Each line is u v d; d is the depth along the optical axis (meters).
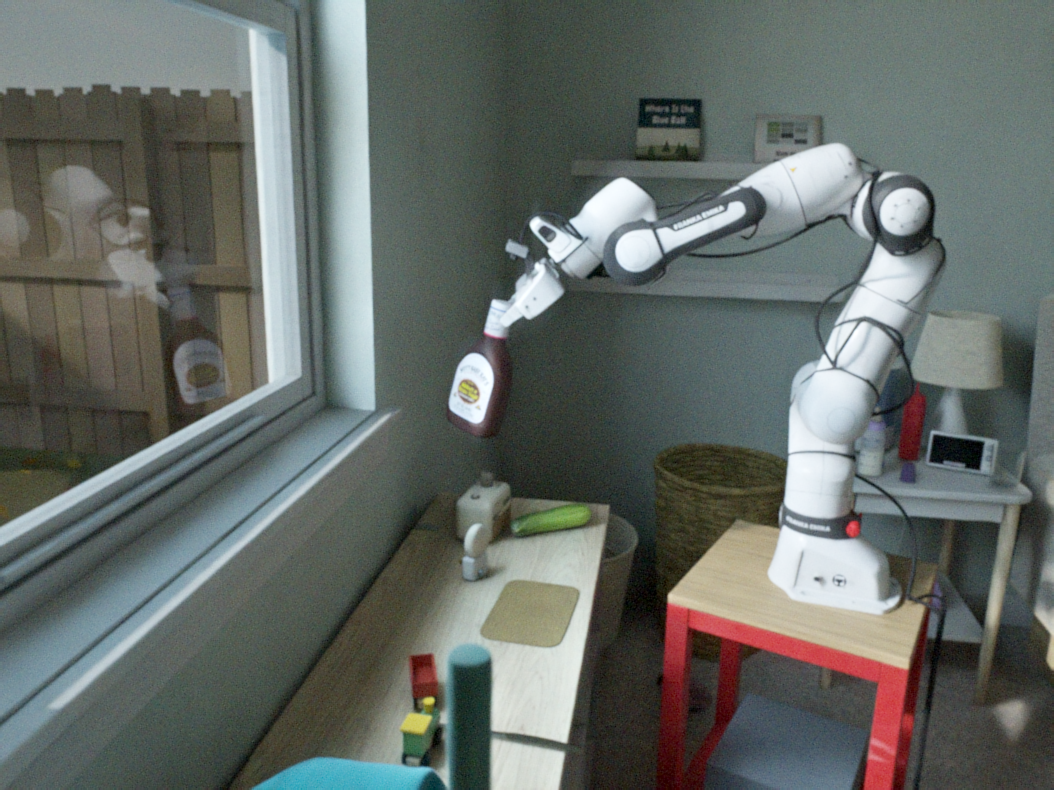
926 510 2.107
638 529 2.728
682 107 2.383
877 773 1.367
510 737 1.074
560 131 2.468
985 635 2.163
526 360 2.649
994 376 2.227
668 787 1.574
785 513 1.517
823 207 1.356
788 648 1.401
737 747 1.641
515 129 2.486
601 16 2.376
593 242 1.431
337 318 1.437
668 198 2.467
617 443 2.669
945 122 2.310
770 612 1.437
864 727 2.112
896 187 1.278
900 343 1.396
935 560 2.606
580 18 2.386
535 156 2.496
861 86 2.320
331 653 1.254
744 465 2.547
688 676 1.535
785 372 2.537
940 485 2.098
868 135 2.347
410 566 1.529
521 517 1.655
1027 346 2.417
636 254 1.326
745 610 1.442
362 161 1.366
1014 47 2.242
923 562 1.634
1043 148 2.289
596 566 1.545
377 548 1.526
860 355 1.387
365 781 0.797
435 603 1.403
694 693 2.168
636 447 2.663
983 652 2.172
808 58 2.323
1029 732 2.106
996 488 2.086
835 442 1.379
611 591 2.357
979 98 2.284
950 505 2.095
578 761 1.471
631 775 1.927
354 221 1.392
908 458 2.275
